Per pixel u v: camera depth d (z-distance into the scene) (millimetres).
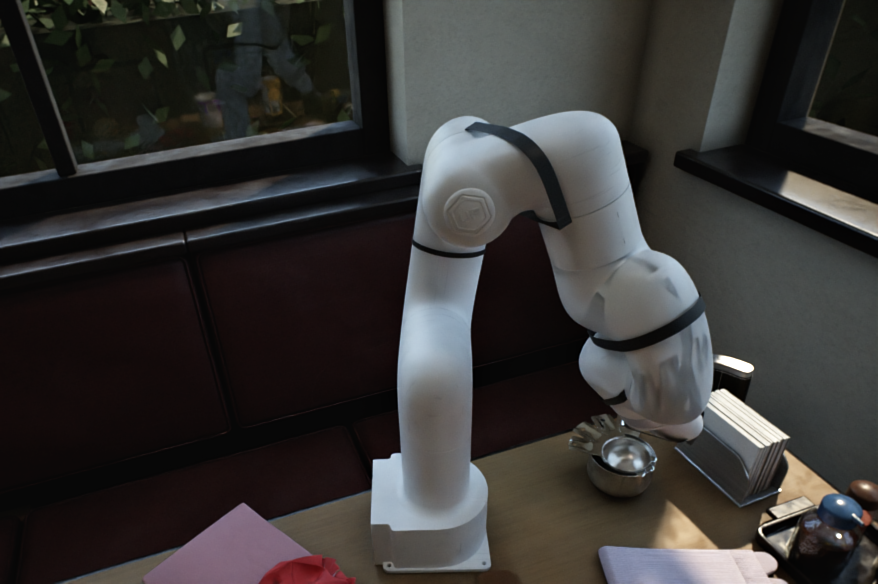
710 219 1190
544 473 881
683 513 811
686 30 1138
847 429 1023
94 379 1171
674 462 881
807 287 1031
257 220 1129
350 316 1267
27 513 1276
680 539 780
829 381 1033
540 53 1184
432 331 669
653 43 1219
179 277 1130
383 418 1428
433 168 533
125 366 1177
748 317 1160
